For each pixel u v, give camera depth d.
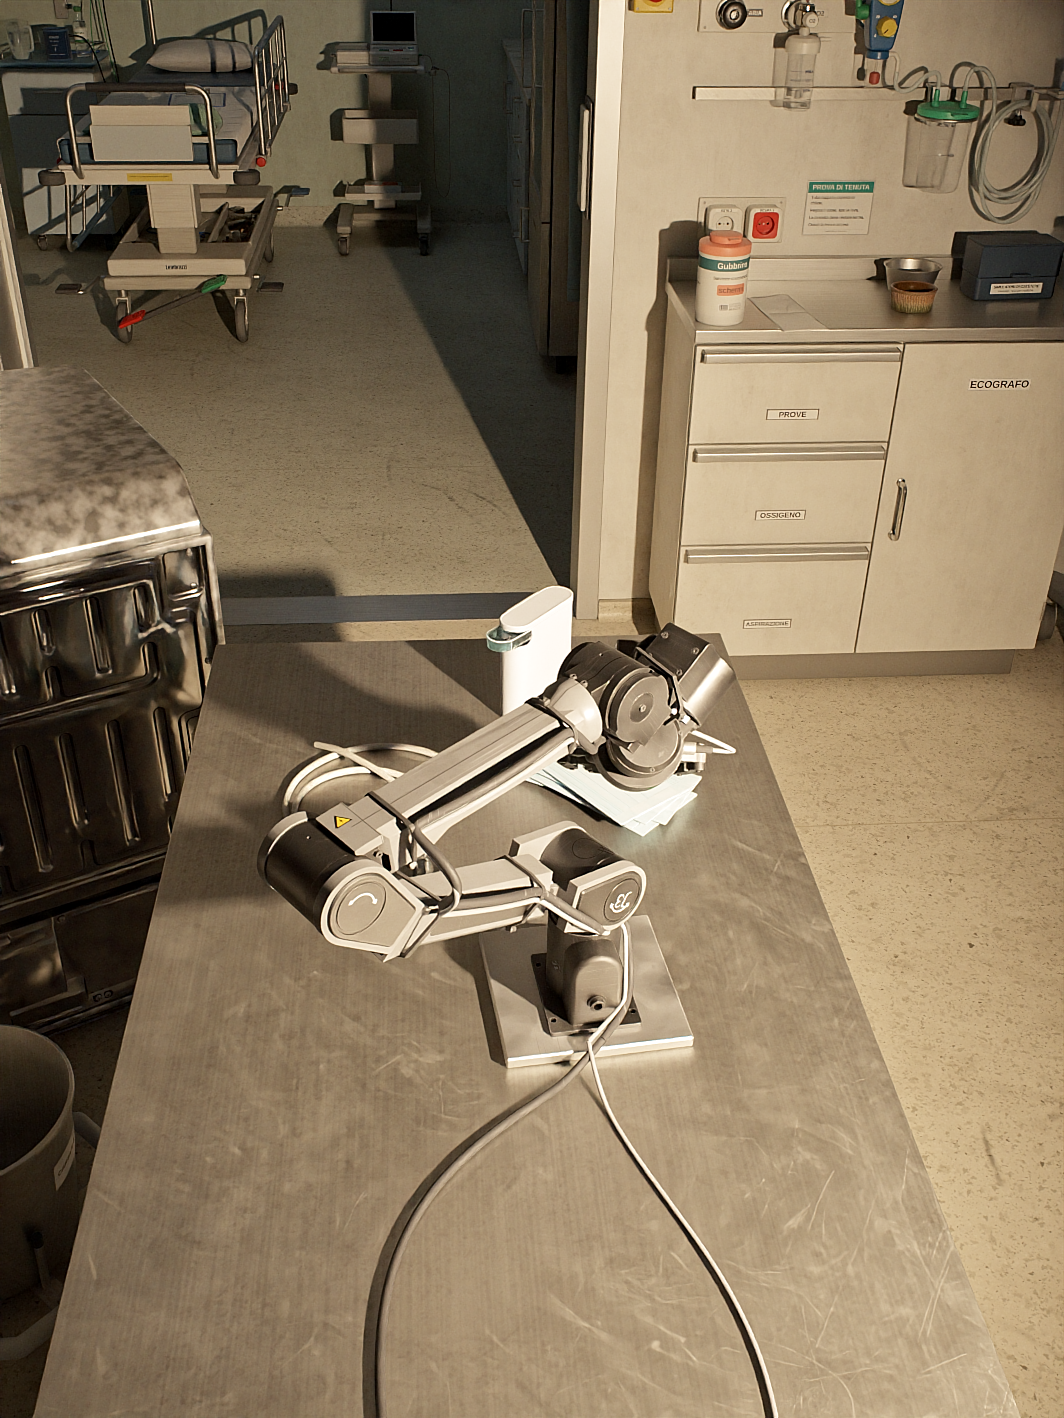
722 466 3.074
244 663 1.728
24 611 2.000
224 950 1.287
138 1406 0.915
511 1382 0.933
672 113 3.048
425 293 6.284
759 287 3.178
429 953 1.287
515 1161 1.087
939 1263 1.014
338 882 0.917
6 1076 1.986
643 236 3.186
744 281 2.895
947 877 2.810
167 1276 0.998
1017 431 3.077
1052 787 3.080
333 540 4.102
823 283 3.212
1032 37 3.014
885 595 3.279
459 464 4.602
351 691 1.675
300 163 7.145
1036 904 2.742
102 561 2.019
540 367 5.439
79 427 2.199
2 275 3.263
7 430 2.185
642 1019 1.203
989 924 2.690
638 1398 0.924
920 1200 1.060
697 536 3.163
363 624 3.672
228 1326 0.965
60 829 2.204
